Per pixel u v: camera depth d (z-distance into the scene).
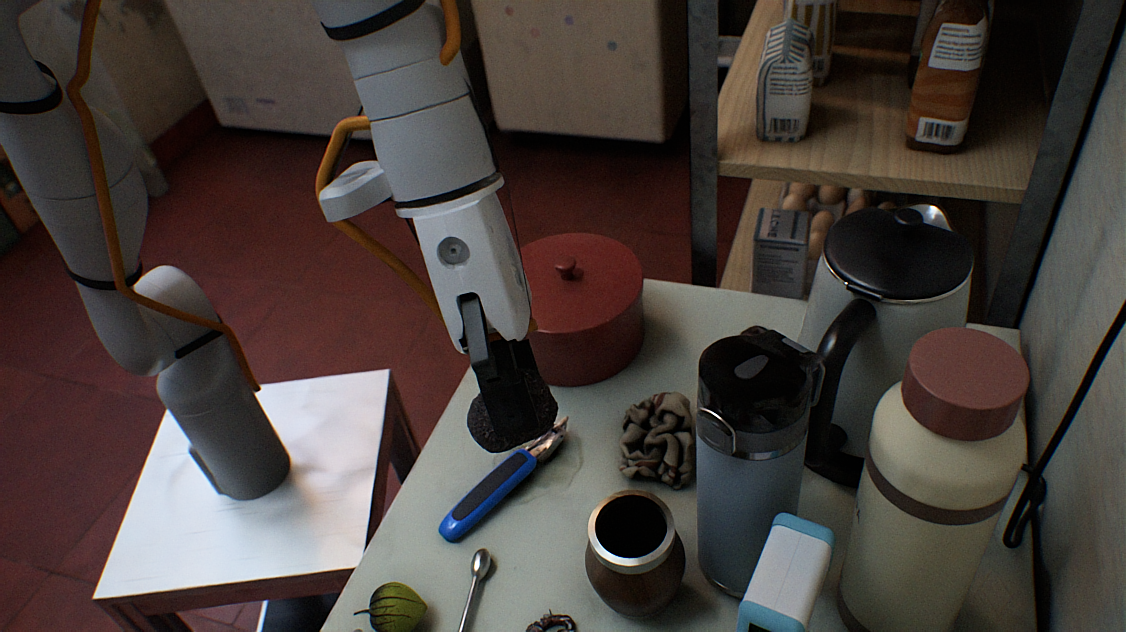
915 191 0.891
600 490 0.802
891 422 0.522
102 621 1.610
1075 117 0.782
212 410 0.965
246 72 2.746
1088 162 0.773
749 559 0.655
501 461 0.840
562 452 0.840
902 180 0.887
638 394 0.886
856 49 1.101
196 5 2.620
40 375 2.149
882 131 0.953
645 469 0.786
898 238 0.684
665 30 2.306
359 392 1.199
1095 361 0.555
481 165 0.527
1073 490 0.668
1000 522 0.734
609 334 0.864
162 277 0.896
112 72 2.595
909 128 0.906
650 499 0.672
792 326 0.936
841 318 0.648
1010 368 0.485
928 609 0.597
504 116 2.602
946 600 0.592
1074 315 0.742
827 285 0.694
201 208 2.650
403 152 0.510
